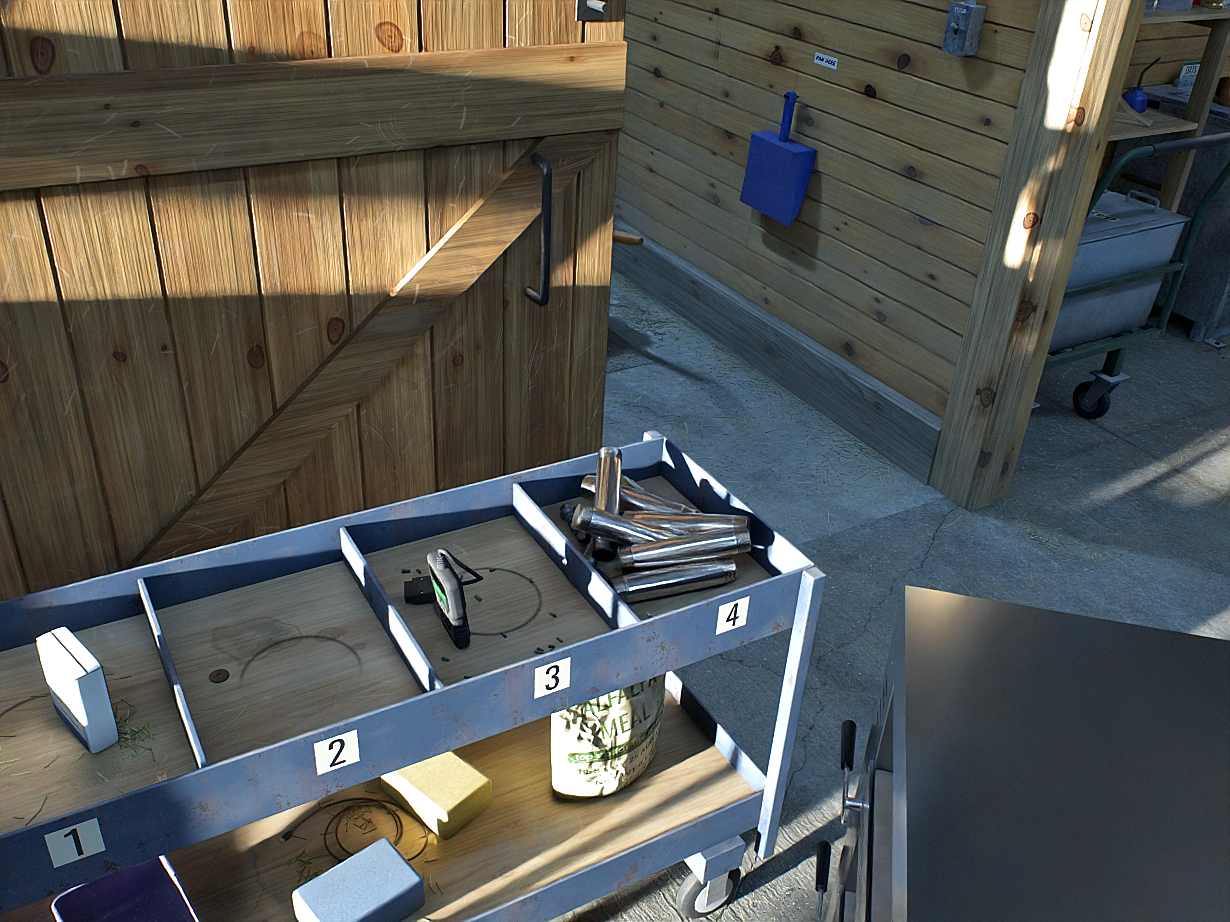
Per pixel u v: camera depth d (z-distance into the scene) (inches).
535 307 77.77
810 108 130.51
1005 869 40.50
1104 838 41.95
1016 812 42.83
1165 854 41.45
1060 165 101.39
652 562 63.45
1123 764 45.28
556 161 72.34
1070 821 42.58
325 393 71.98
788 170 131.54
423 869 66.87
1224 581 112.31
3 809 48.58
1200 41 167.41
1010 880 40.09
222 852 67.25
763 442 131.84
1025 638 51.87
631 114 164.81
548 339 79.64
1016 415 116.63
